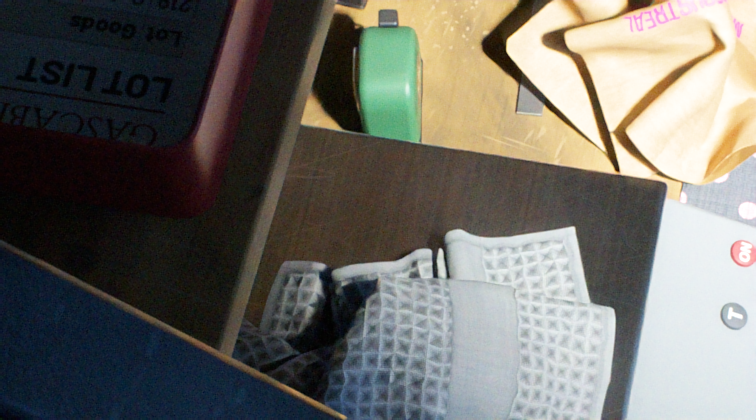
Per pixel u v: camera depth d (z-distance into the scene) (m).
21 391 0.260
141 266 0.700
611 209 1.108
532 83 1.247
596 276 1.090
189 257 0.701
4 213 0.711
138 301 0.694
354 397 1.000
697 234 1.136
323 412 0.290
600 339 1.053
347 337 1.010
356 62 1.201
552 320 1.049
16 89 0.727
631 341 1.072
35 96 0.726
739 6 1.206
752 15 1.201
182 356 0.276
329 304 1.078
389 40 1.189
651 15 1.159
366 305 1.018
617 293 1.085
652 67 1.203
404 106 1.181
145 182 0.682
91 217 0.709
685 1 1.152
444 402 1.005
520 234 1.103
